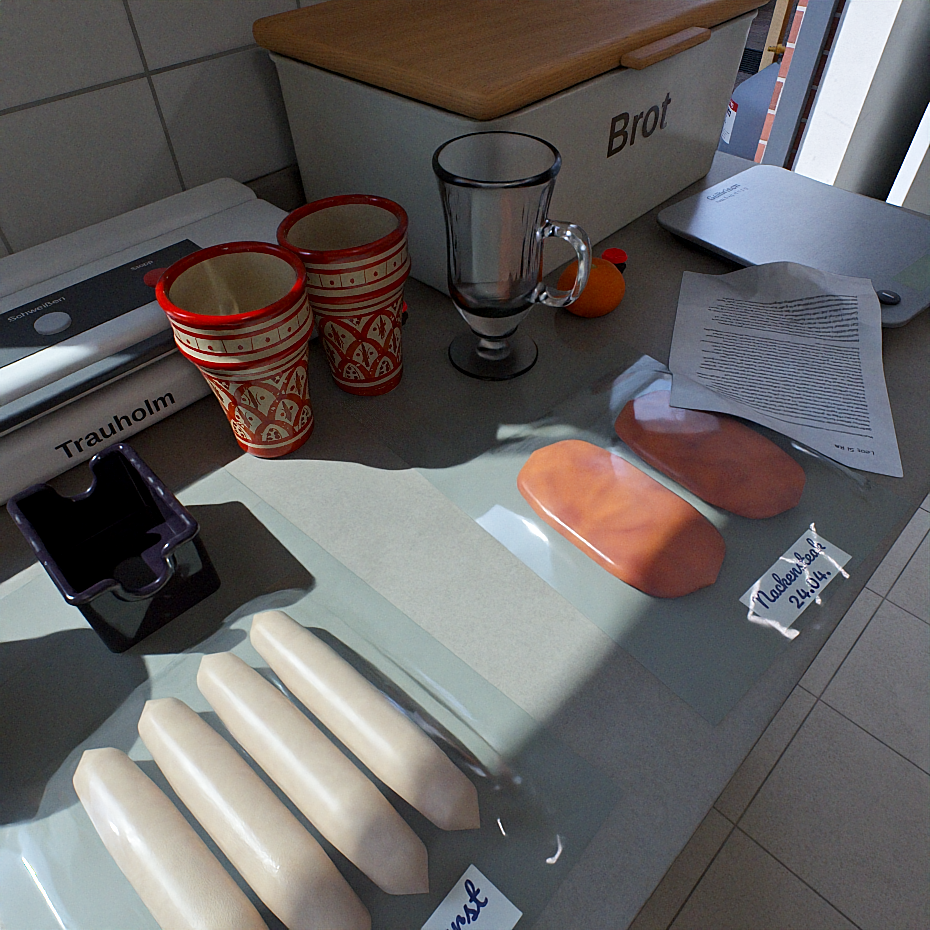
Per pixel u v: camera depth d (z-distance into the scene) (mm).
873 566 379
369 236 457
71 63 505
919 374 492
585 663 341
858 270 553
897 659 1323
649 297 566
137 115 554
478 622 358
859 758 1196
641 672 338
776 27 2433
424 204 522
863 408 467
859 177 2081
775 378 491
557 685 333
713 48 596
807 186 658
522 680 336
